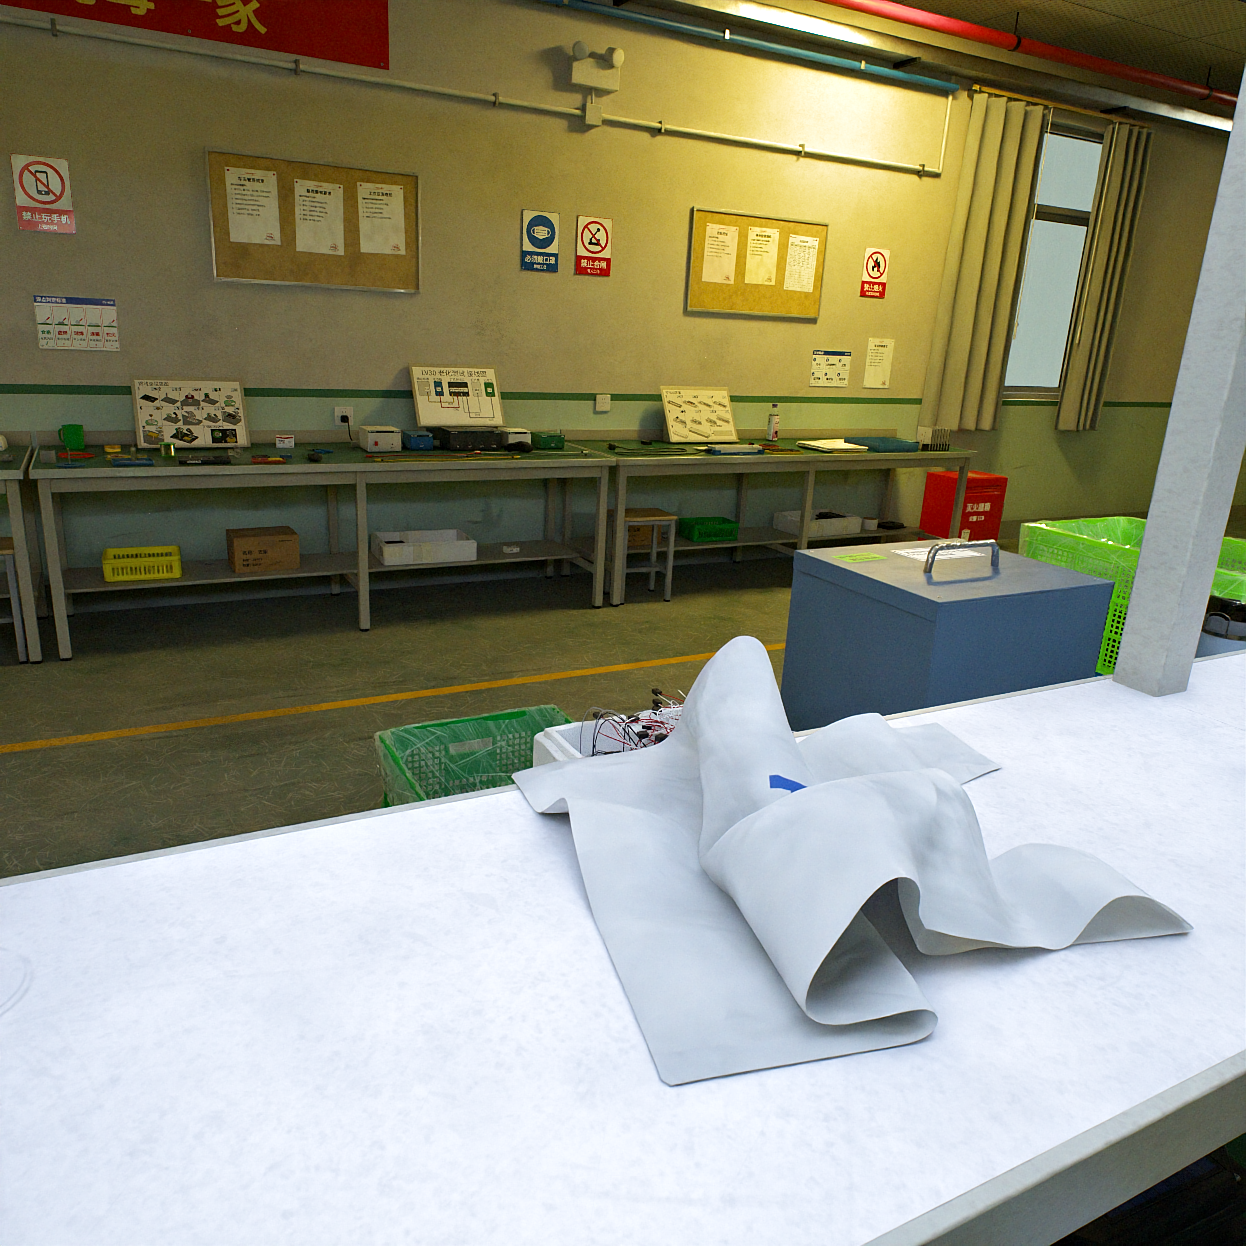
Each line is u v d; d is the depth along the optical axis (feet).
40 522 13.577
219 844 1.551
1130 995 1.306
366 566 13.705
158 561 13.415
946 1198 0.982
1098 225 21.061
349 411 15.087
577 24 15.053
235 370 14.188
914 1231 0.941
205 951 1.296
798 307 18.410
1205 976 1.355
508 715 7.611
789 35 16.547
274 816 8.777
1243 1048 1.217
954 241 19.393
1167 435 2.353
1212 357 2.241
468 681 12.273
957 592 3.642
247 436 13.971
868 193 18.459
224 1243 0.895
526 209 15.489
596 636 14.304
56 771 9.392
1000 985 1.313
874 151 18.253
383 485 15.699
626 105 15.781
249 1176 0.965
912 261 19.412
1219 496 2.321
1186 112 21.039
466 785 7.614
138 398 13.417
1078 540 9.350
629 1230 0.929
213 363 14.026
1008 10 17.625
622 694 12.113
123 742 10.081
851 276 18.824
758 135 17.037
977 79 18.676
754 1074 1.132
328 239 14.231
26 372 12.997
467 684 12.171
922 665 3.600
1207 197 22.955
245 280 13.859
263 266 13.934
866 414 19.985
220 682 11.814
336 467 13.019
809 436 19.390
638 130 15.995
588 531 17.714
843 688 4.012
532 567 17.386
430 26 14.092
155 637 13.268
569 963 1.311
